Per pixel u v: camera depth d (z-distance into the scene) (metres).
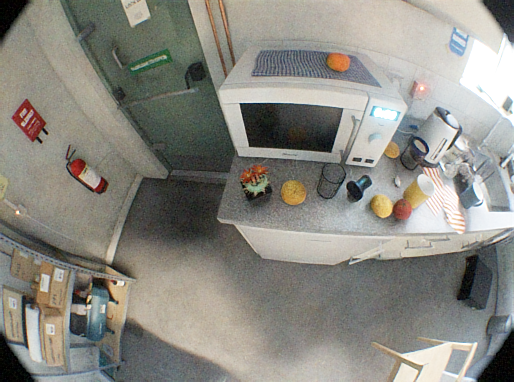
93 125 1.104
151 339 0.986
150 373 0.788
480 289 0.499
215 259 1.331
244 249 1.348
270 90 0.367
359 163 0.518
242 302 1.140
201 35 0.545
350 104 0.349
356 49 0.483
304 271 1.202
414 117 0.638
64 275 0.597
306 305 1.070
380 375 0.598
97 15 0.388
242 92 0.383
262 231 0.570
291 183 0.506
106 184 1.221
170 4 0.461
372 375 0.624
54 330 0.341
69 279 0.616
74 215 0.987
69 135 0.874
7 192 0.337
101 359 0.754
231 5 0.423
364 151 0.467
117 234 1.493
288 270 1.223
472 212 0.355
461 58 0.248
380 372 0.617
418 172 0.495
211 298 1.174
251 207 0.524
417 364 0.291
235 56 0.631
